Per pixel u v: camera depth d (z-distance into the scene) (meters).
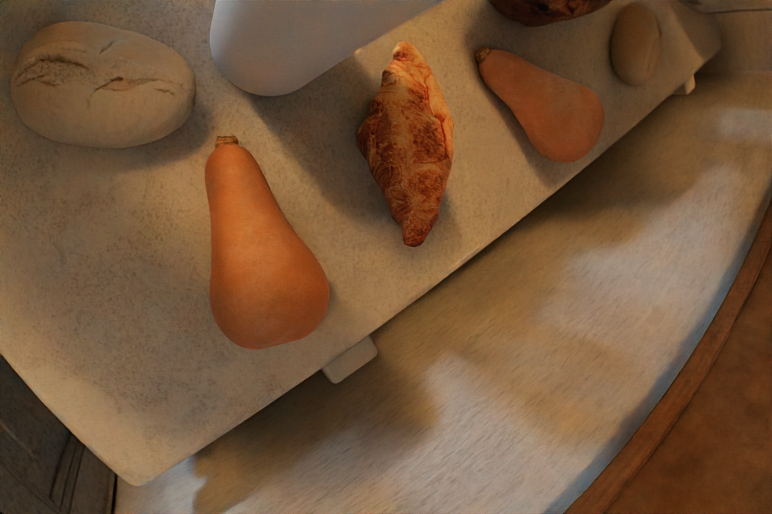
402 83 0.231
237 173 0.203
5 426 0.255
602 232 0.383
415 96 0.235
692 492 0.142
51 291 0.198
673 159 0.428
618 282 0.313
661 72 0.412
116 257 0.213
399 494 0.242
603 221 0.398
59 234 0.195
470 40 0.283
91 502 0.308
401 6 0.095
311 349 0.280
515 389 0.276
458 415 0.280
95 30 0.153
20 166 0.177
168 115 0.181
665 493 0.151
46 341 0.201
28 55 0.139
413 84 0.236
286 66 0.160
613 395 0.229
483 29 0.286
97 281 0.210
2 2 0.147
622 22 0.337
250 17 0.125
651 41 0.323
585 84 0.348
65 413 0.212
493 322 0.351
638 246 0.336
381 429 0.302
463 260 0.324
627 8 0.336
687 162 0.406
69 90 0.149
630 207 0.393
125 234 0.213
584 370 0.258
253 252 0.195
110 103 0.160
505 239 0.464
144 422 0.238
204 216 0.231
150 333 0.230
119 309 0.219
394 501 0.239
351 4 0.094
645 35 0.322
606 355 0.258
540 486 0.203
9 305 0.187
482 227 0.323
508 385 0.282
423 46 0.268
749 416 0.152
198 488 0.320
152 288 0.226
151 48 0.166
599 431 0.213
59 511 0.253
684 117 0.509
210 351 0.249
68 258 0.200
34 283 0.193
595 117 0.266
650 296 0.280
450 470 0.242
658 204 0.371
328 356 0.288
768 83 0.458
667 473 0.160
